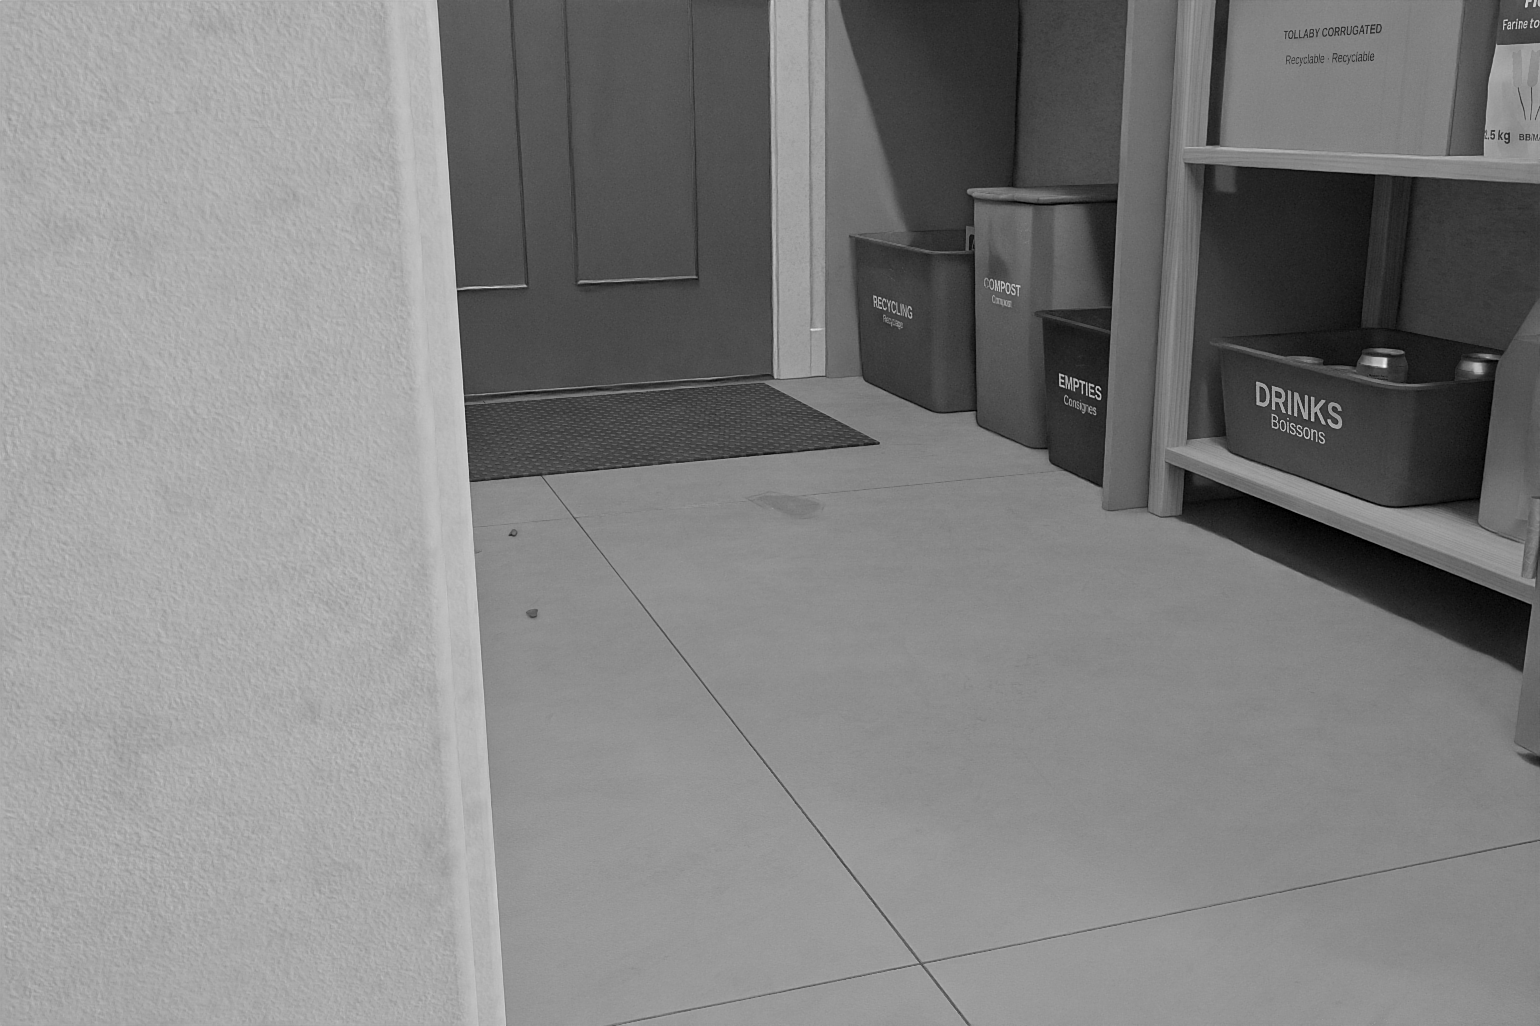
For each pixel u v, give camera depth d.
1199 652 1.573
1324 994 0.974
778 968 1.012
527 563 1.908
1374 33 1.647
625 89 2.896
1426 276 2.073
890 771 1.305
